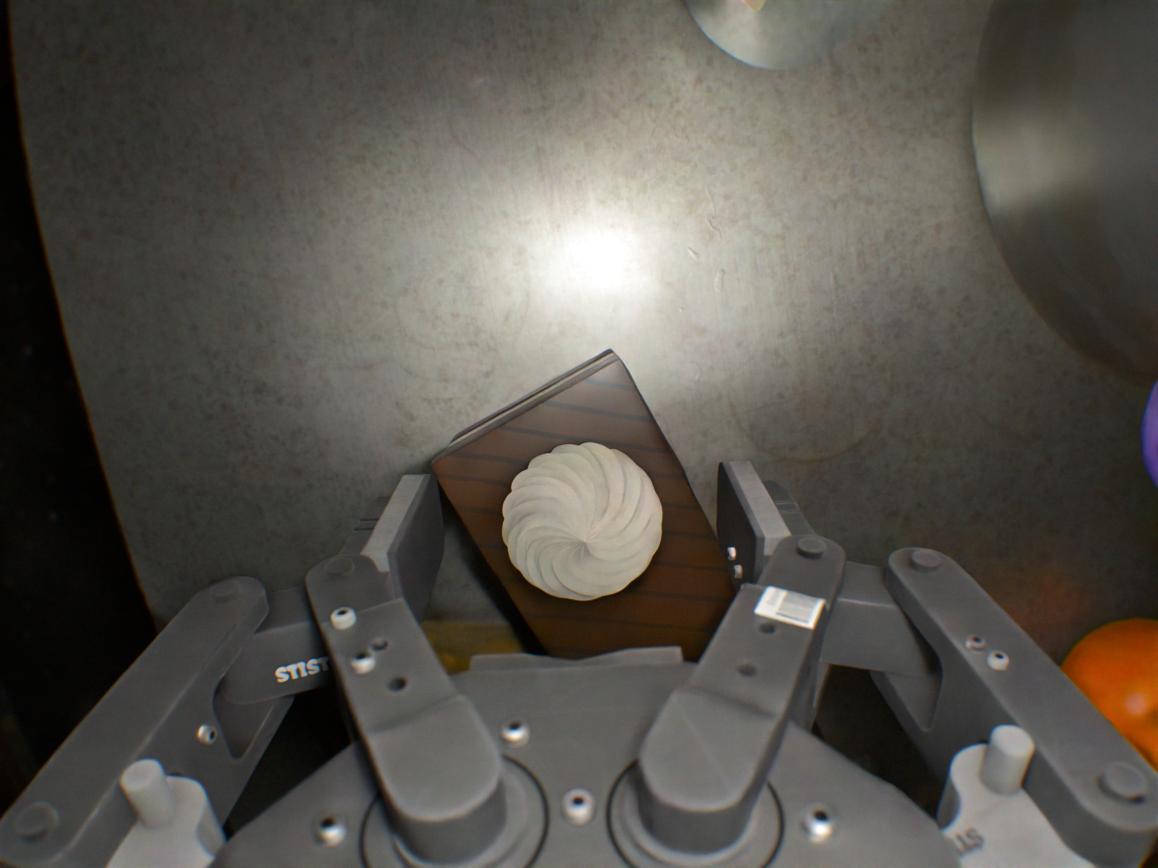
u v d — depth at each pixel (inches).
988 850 2.80
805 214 7.52
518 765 3.10
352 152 7.18
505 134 7.22
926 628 4.00
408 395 7.70
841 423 7.98
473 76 7.10
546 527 5.43
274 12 6.86
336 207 7.28
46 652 41.89
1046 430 8.12
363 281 7.44
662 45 7.12
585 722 3.35
